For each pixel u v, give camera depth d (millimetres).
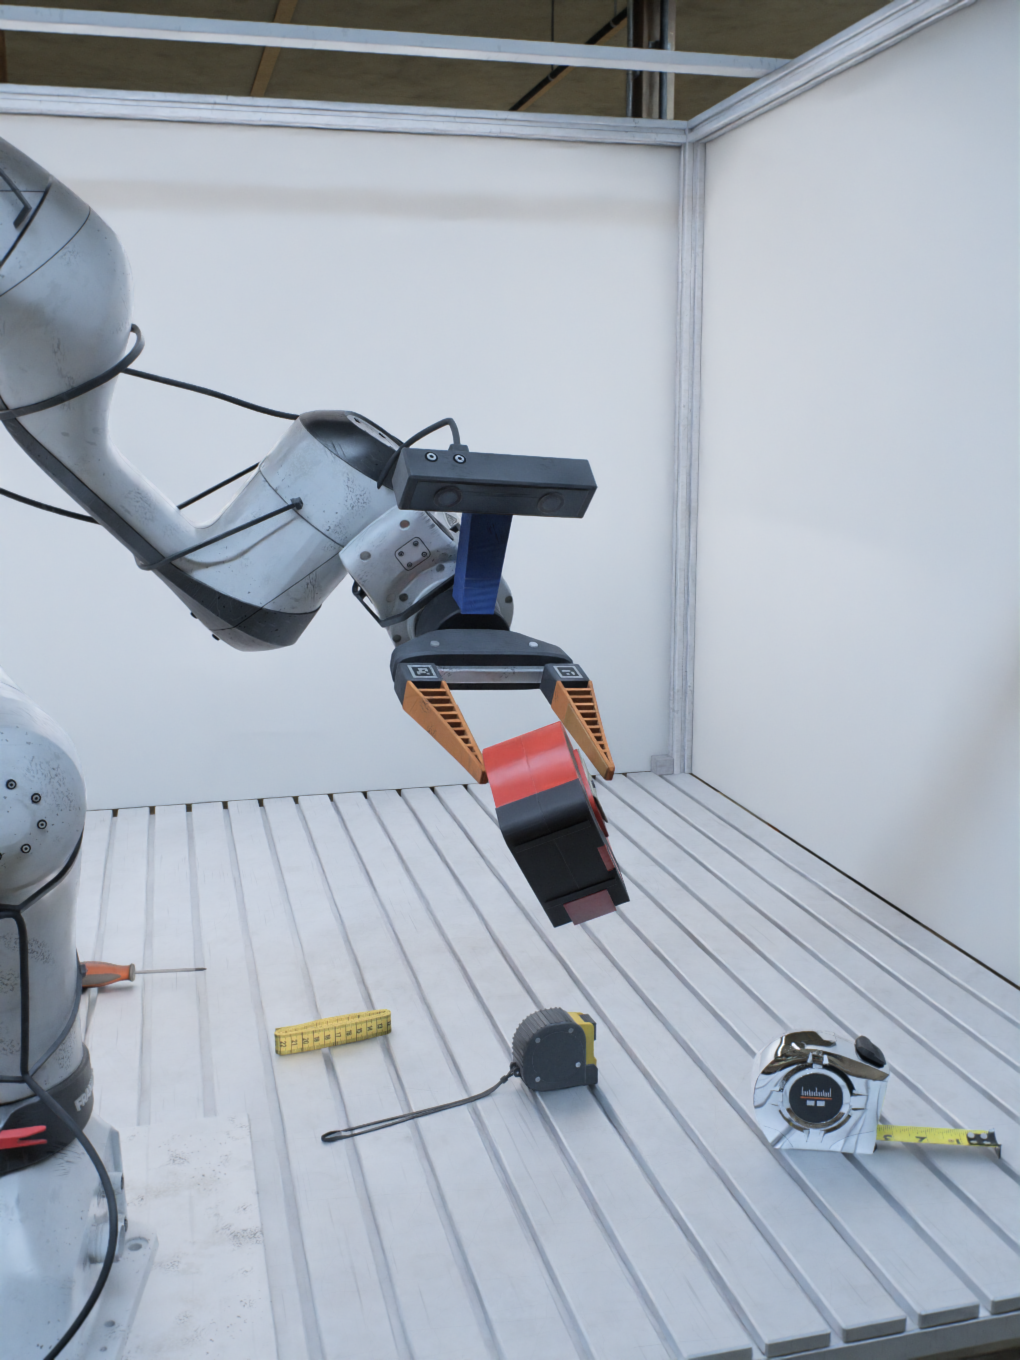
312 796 2001
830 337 1617
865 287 1531
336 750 2005
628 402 2021
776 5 4771
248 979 1338
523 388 1977
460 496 809
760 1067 1012
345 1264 881
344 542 907
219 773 1967
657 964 1372
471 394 1959
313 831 1828
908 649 1481
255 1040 1204
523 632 2045
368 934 1456
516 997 1294
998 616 1316
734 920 1493
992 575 1322
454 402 1955
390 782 2035
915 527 1454
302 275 1869
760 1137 1053
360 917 1506
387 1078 1133
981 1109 1078
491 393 1966
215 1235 891
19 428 818
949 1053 1174
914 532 1457
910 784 1491
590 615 2067
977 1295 860
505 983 1326
